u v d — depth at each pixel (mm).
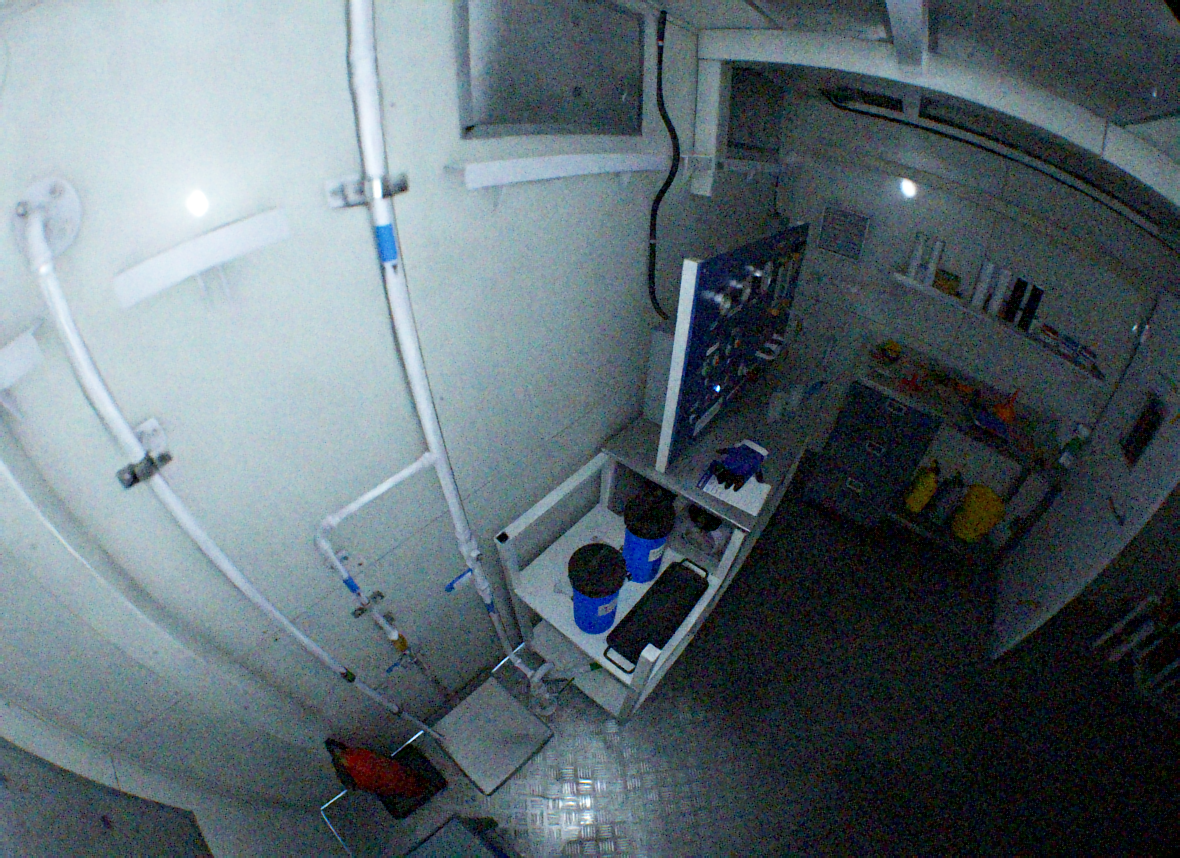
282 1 269
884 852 785
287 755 797
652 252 1155
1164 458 538
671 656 1528
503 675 1565
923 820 833
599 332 1149
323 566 734
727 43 826
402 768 1039
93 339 288
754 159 1458
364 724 1034
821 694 1406
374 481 767
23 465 216
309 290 523
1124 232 692
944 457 1955
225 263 407
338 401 640
